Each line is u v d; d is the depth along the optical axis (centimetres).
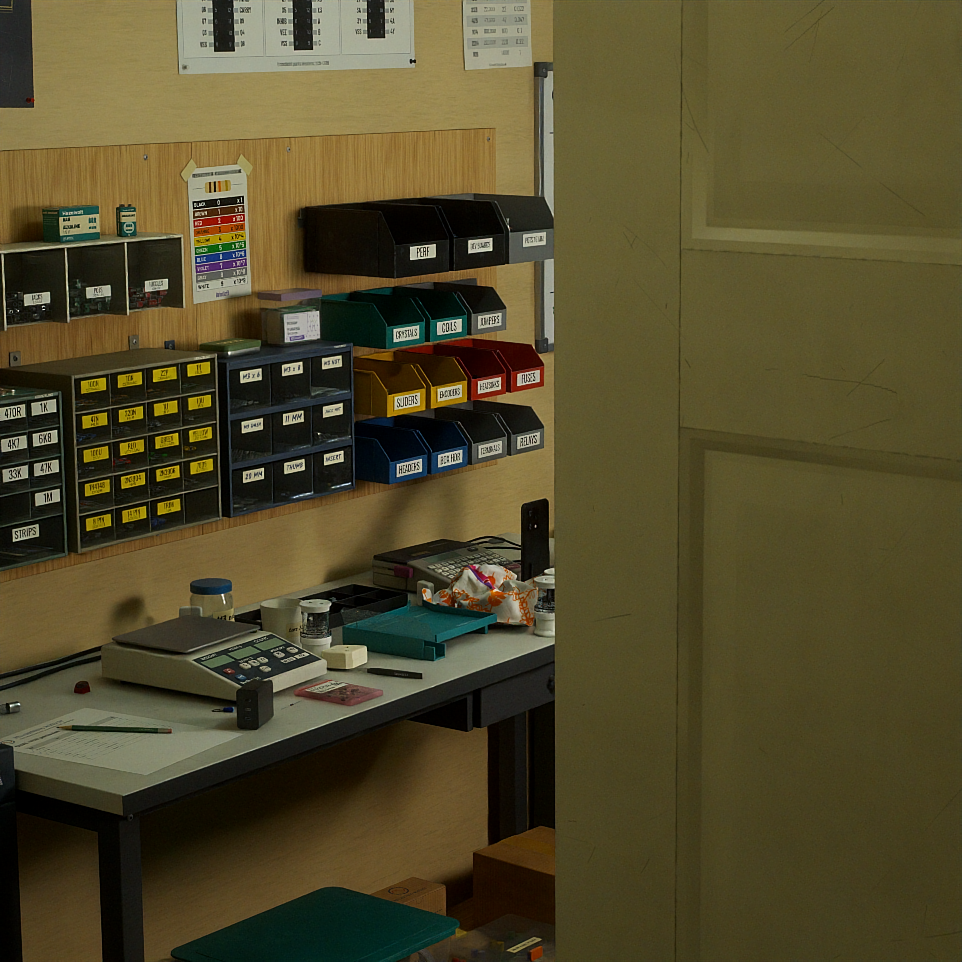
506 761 460.5
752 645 158.3
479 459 420.1
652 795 165.7
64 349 360.0
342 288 412.0
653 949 167.6
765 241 153.3
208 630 354.1
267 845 412.1
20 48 348.4
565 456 166.9
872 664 152.0
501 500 459.1
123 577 376.8
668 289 158.8
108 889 305.6
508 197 433.5
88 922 378.0
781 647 156.7
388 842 440.4
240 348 374.1
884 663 151.4
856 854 154.9
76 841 374.1
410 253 394.0
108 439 349.7
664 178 157.7
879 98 146.0
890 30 144.9
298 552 411.2
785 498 155.1
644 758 165.8
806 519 154.0
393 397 398.3
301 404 383.1
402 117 422.8
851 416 150.3
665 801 165.0
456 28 433.0
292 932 387.2
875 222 148.1
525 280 458.4
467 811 460.0
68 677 354.3
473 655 365.5
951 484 147.0
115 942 306.3
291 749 322.8
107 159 363.4
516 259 419.0
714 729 162.1
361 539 425.0
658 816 165.6
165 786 303.1
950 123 142.9
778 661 157.1
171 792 304.1
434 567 406.7
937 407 145.9
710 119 155.6
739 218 155.1
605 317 162.8
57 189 355.6
